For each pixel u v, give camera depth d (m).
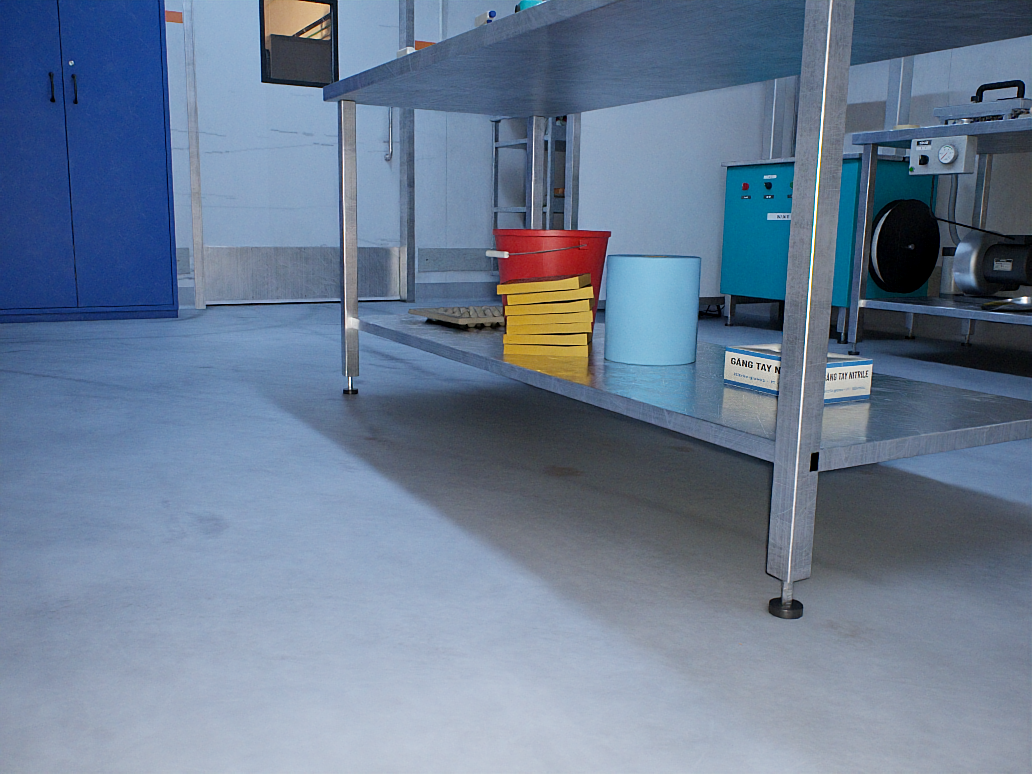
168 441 2.045
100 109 4.225
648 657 1.065
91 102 4.203
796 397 1.127
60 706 0.936
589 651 1.077
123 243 4.363
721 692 0.988
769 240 4.287
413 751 0.868
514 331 1.929
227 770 0.833
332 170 5.361
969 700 0.981
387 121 5.474
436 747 0.875
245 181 5.134
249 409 2.402
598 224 4.303
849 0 1.053
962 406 1.448
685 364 1.834
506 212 5.826
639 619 1.167
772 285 4.290
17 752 0.855
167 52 4.731
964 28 1.473
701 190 4.566
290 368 3.071
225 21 4.950
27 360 3.139
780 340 4.070
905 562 1.384
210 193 5.054
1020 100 3.304
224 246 5.134
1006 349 3.900
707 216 4.610
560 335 1.925
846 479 1.835
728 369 1.610
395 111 5.488
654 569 1.337
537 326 1.930
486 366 1.893
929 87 4.198
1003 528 1.550
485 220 5.764
